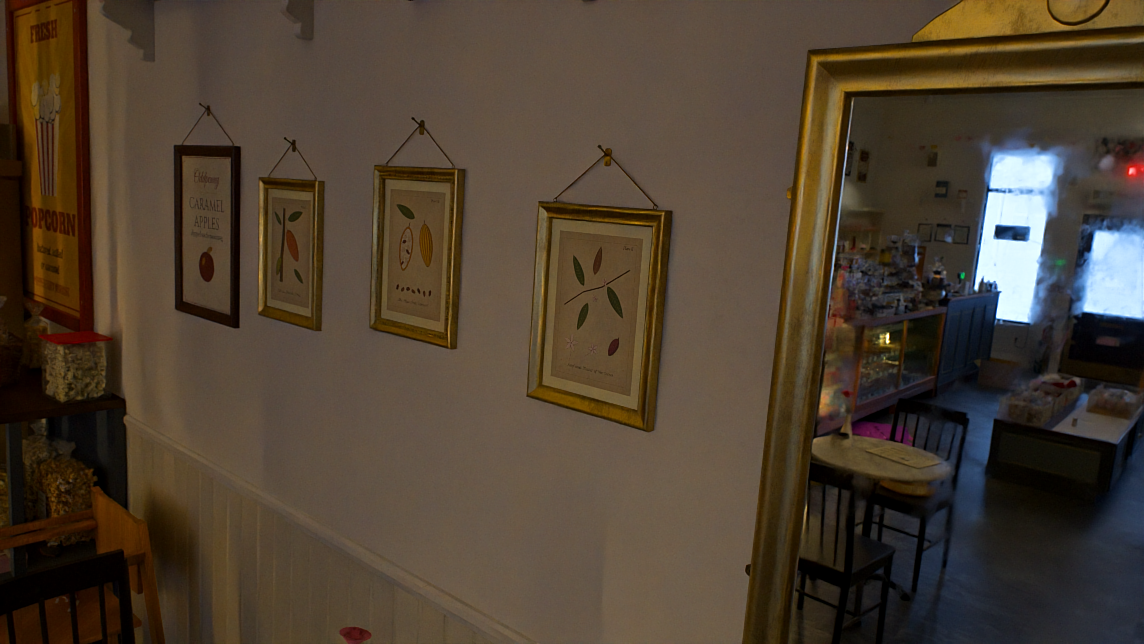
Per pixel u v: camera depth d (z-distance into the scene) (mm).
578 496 1399
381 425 1765
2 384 2749
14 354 2755
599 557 1377
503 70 1445
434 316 1611
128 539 2356
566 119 1357
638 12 1246
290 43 1896
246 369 2148
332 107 1802
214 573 2363
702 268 1203
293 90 1901
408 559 1735
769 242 1129
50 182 3010
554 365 1407
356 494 1848
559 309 1389
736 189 1157
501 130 1459
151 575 2316
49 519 2449
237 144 2094
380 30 1669
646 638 1323
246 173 2074
